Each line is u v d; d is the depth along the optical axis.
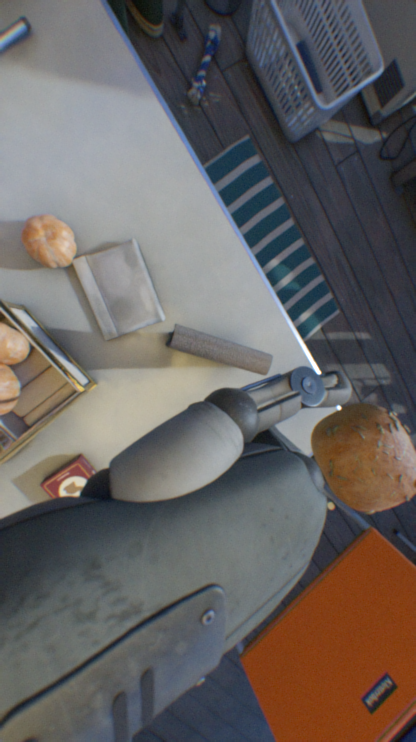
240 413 0.077
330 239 1.141
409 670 0.455
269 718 0.498
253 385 0.093
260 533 0.057
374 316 1.258
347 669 0.490
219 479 0.062
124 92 0.301
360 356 1.273
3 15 0.265
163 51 0.889
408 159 1.169
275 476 0.065
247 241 1.055
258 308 0.380
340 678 0.487
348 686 0.477
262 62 0.905
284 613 0.586
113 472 0.061
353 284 1.203
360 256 1.188
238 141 0.986
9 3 0.265
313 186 1.088
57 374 0.303
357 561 0.581
